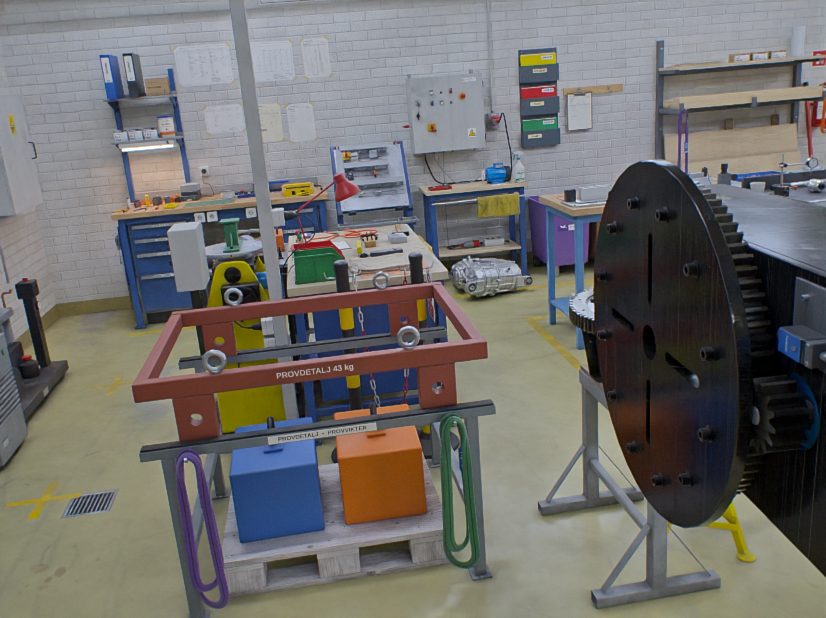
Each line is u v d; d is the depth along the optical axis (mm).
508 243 6573
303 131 6289
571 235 6227
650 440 1290
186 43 5974
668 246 1135
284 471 2598
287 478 2607
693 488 1129
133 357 5178
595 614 2372
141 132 5875
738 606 2357
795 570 2500
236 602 2566
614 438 3494
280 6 6005
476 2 6220
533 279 6342
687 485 1146
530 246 6860
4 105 5207
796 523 994
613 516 2885
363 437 2772
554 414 3791
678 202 1084
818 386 915
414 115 6153
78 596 2665
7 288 5390
